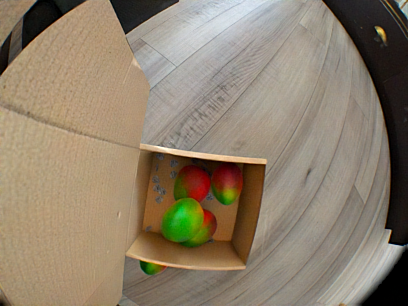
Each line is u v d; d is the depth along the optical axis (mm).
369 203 200
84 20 71
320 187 269
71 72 74
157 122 350
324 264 168
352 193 239
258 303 160
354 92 349
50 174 62
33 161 51
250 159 215
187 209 187
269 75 378
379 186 207
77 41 71
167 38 431
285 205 269
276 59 395
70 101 78
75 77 78
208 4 486
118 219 155
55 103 66
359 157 273
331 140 306
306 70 381
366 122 306
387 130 270
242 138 329
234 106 354
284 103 350
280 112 343
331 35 447
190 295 199
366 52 367
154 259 170
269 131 330
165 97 368
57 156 69
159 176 309
